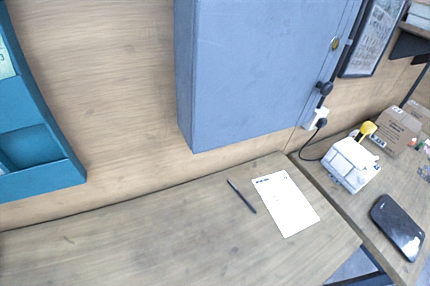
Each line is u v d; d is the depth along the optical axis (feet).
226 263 1.235
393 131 2.475
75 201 1.315
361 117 3.276
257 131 1.172
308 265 1.219
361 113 3.099
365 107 2.996
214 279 1.141
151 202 1.588
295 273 1.175
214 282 1.124
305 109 1.268
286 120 1.247
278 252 1.309
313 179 2.155
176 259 1.232
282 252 1.309
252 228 1.468
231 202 1.658
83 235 1.264
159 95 1.056
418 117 3.026
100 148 1.108
